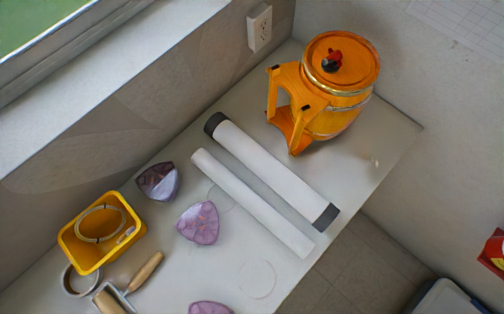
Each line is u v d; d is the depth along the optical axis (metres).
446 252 1.217
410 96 0.734
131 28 0.561
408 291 1.444
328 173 0.731
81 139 0.523
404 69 0.686
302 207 0.643
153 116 0.642
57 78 0.520
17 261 0.617
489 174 0.734
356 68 0.560
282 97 0.815
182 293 0.635
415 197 1.075
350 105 0.575
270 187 0.686
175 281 0.644
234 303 0.626
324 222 0.621
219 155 0.754
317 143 0.762
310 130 0.694
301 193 0.644
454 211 0.960
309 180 0.725
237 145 0.692
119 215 0.697
